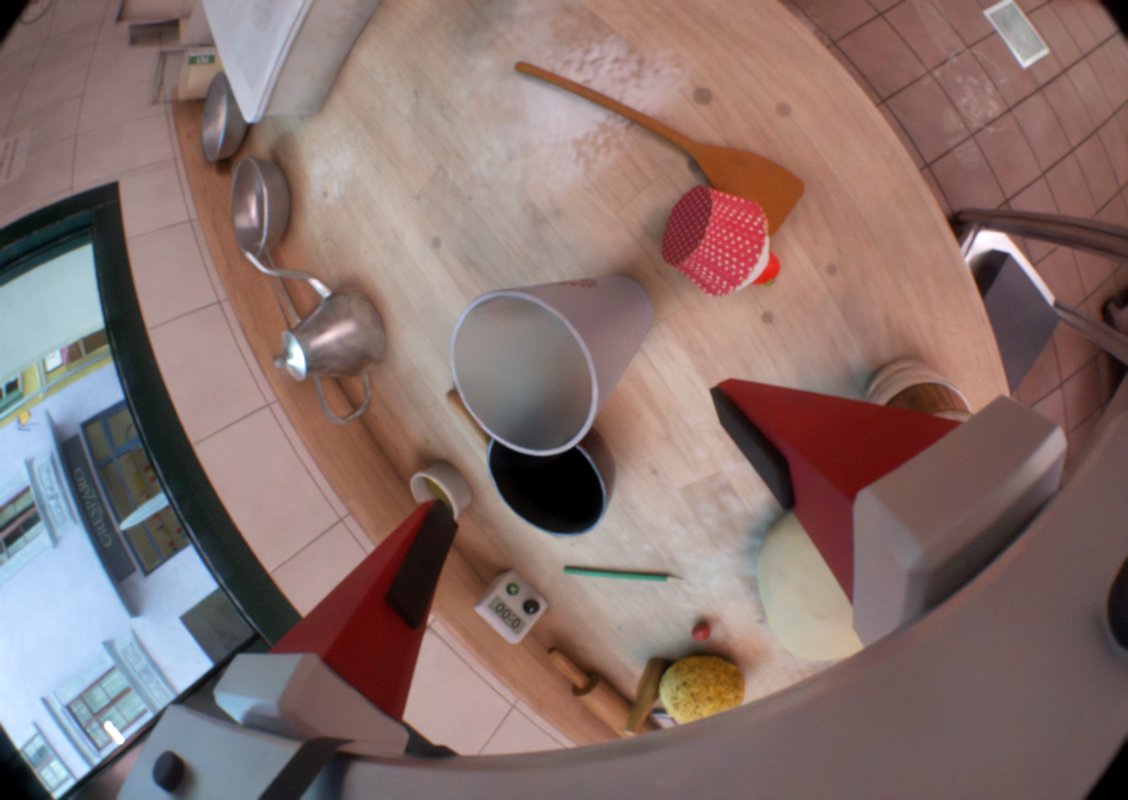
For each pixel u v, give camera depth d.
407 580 0.066
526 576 0.540
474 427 0.432
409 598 0.064
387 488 0.562
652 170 0.270
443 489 0.477
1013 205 0.555
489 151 0.321
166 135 0.461
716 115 0.232
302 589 0.428
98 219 0.328
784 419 0.053
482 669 0.542
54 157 0.220
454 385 0.452
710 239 0.211
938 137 0.621
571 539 0.463
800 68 0.188
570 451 0.391
